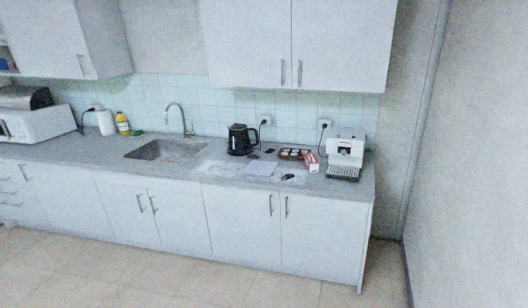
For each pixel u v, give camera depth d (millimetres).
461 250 1077
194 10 1878
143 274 1992
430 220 1522
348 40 1444
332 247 1725
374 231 2327
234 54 1603
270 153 1975
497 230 834
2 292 1855
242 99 2071
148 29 2004
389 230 2291
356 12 1382
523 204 722
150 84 2184
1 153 1966
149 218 1973
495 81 941
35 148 2048
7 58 2297
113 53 1983
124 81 2224
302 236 1739
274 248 1835
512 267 741
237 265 2069
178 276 1976
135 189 1880
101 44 1886
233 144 1916
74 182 1982
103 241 2297
